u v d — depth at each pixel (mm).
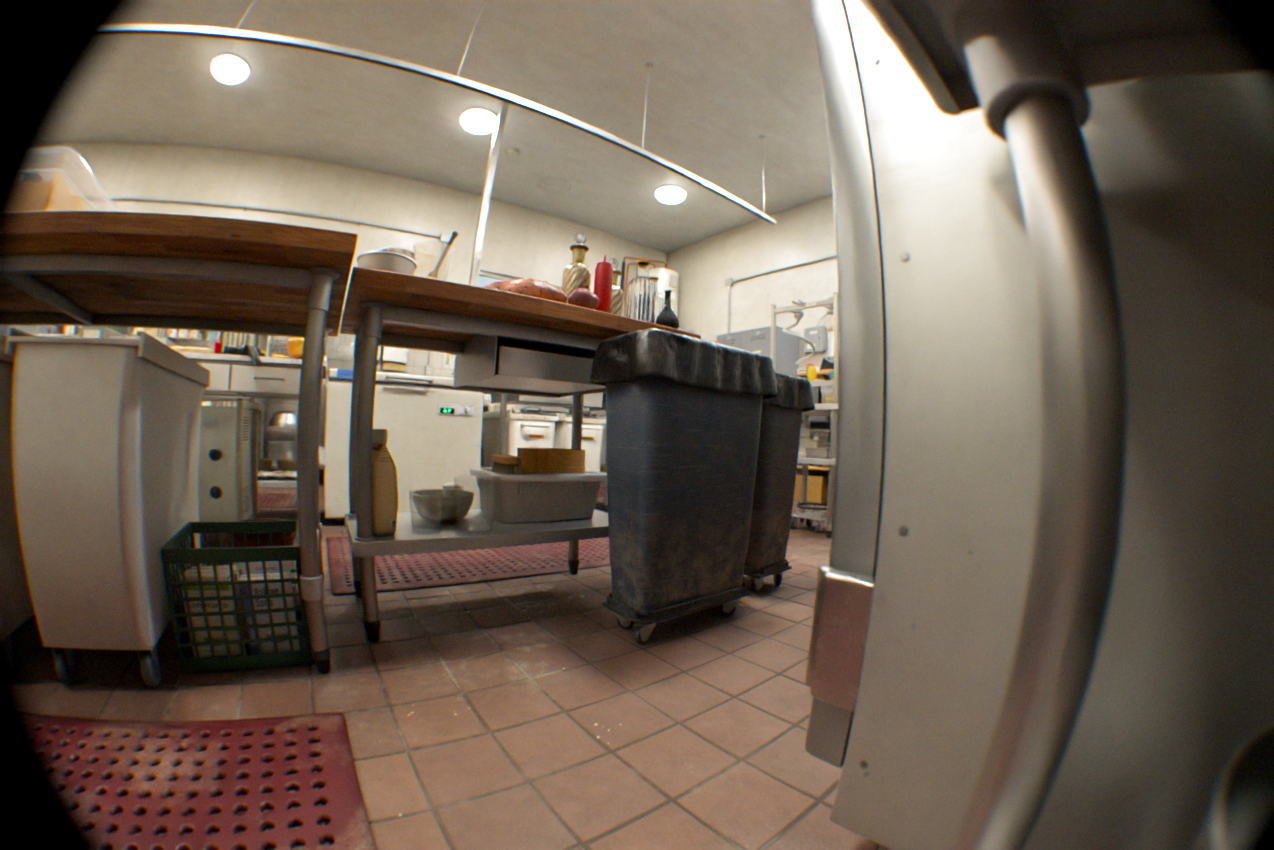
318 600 783
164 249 501
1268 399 139
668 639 1214
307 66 2204
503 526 1308
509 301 1084
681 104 3334
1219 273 160
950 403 326
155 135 2108
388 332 1287
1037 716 146
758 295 5487
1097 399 141
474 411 2699
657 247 6578
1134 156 193
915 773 316
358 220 3952
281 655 750
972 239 305
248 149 2958
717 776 643
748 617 1398
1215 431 173
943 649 317
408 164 3977
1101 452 140
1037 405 274
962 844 161
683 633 1264
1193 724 154
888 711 346
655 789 606
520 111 3360
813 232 4873
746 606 1503
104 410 434
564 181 4664
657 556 1164
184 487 798
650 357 1080
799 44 2497
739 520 1364
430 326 1077
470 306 1049
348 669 824
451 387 2612
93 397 414
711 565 1300
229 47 1655
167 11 1012
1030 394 278
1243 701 128
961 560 314
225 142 2708
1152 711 182
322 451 3602
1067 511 150
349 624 1049
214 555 662
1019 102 150
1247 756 66
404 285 910
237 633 712
